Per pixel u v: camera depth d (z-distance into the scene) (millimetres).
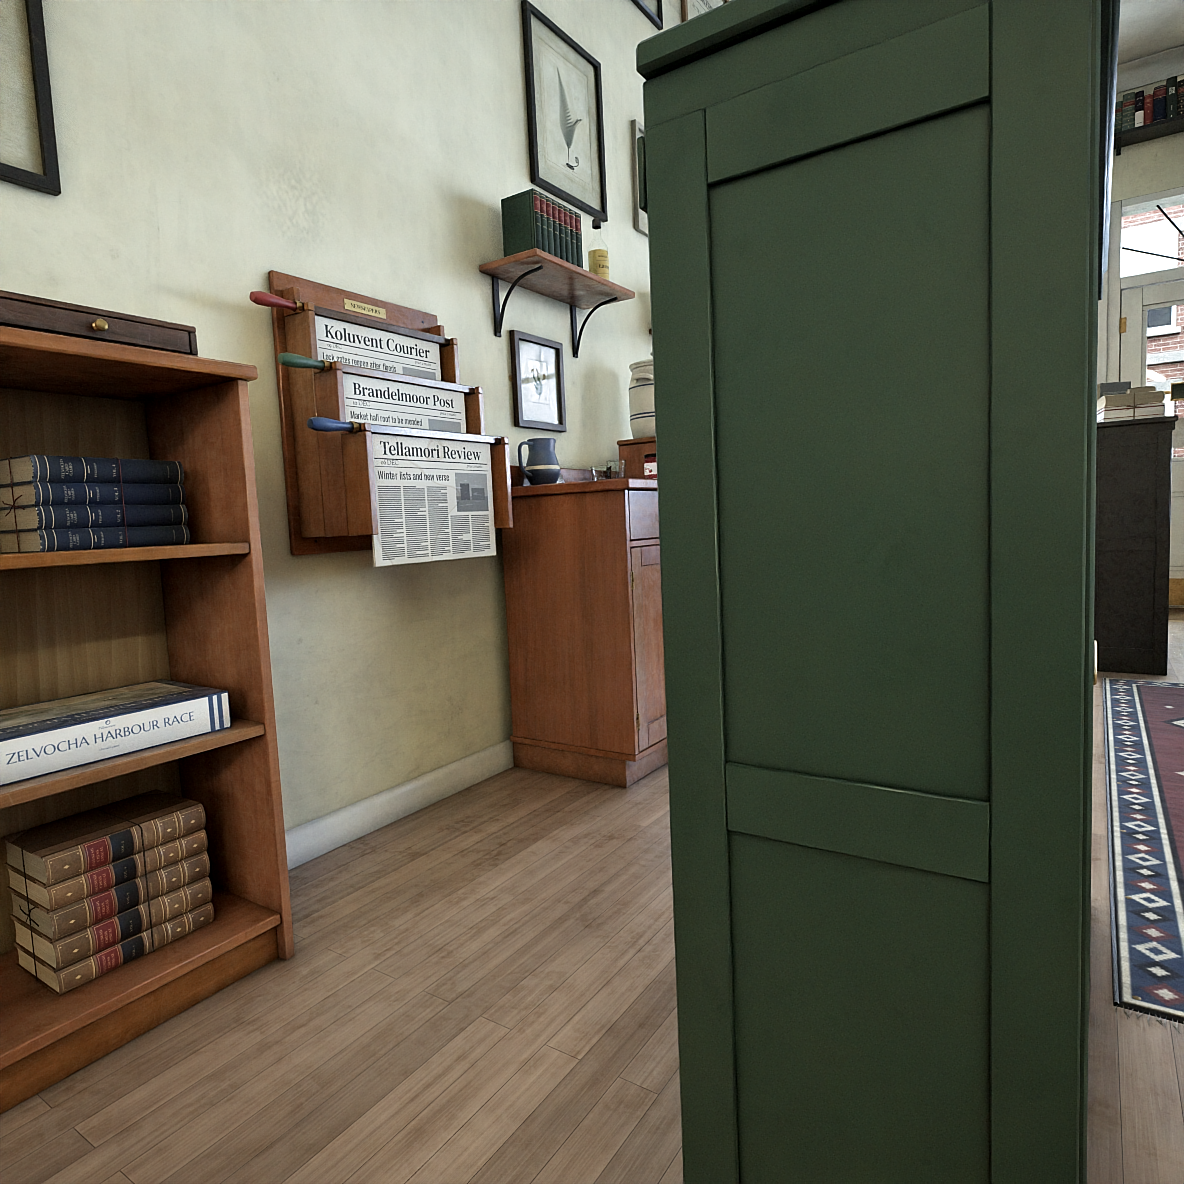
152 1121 1001
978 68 414
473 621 2260
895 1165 505
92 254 1395
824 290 476
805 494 495
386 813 1966
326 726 1831
